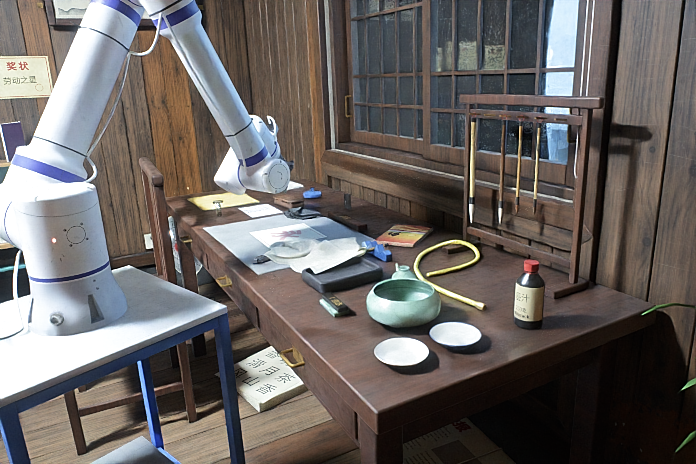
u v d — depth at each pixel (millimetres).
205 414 2134
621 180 1213
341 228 1822
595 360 1215
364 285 1330
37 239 1037
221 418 2105
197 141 3267
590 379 1237
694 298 1110
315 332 1097
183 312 1162
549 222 1391
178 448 1942
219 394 2268
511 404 1647
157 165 3187
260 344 2681
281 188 1516
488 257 1489
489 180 1637
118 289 1172
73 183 1145
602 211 1271
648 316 1143
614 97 1192
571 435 1454
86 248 1081
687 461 1185
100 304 1109
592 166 1247
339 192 2391
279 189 1511
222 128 1419
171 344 1094
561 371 1169
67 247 1054
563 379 1446
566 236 1355
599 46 1178
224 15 3171
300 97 2707
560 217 1356
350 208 2079
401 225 1790
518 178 1302
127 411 2174
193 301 1218
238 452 1282
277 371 2340
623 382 1300
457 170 1763
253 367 2380
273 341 1359
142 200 3191
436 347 1017
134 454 1442
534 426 1572
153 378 2411
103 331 1087
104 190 3077
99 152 3018
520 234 1496
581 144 1152
